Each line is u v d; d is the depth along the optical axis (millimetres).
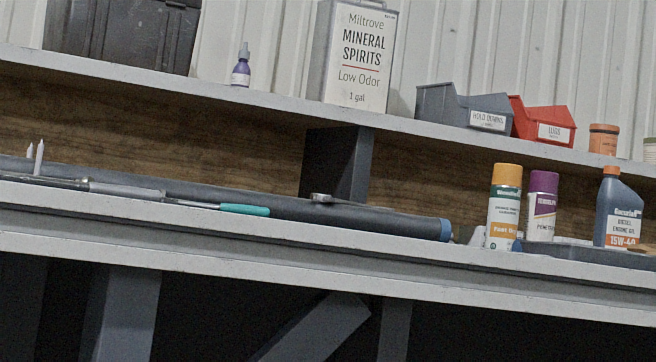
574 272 2975
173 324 3310
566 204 3887
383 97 3428
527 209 3413
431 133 3382
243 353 3389
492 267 2880
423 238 2959
